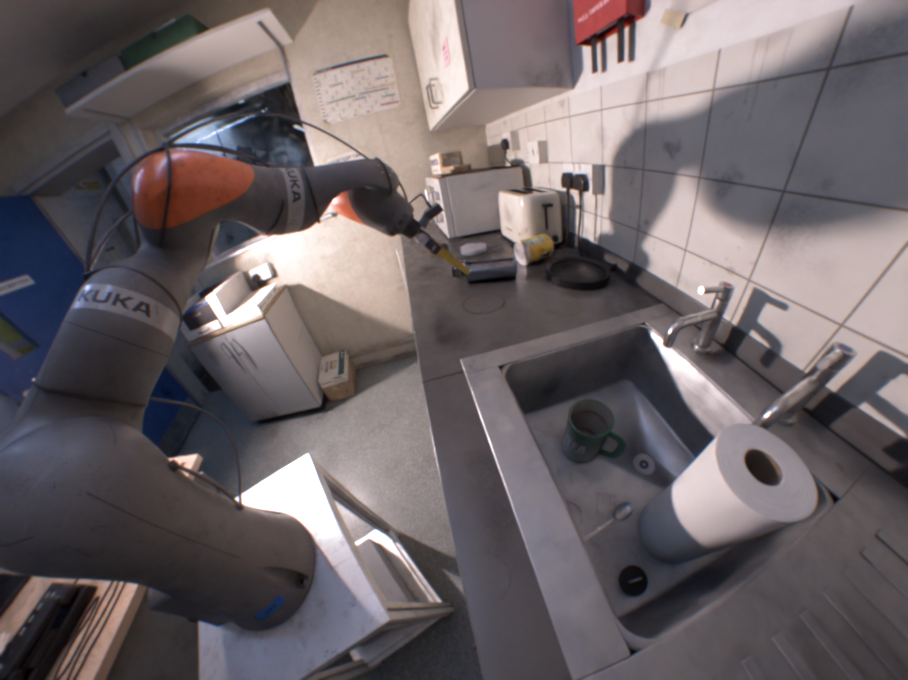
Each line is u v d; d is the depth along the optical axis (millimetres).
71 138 642
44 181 679
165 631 311
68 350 152
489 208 1026
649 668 117
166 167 214
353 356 1931
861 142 122
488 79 503
